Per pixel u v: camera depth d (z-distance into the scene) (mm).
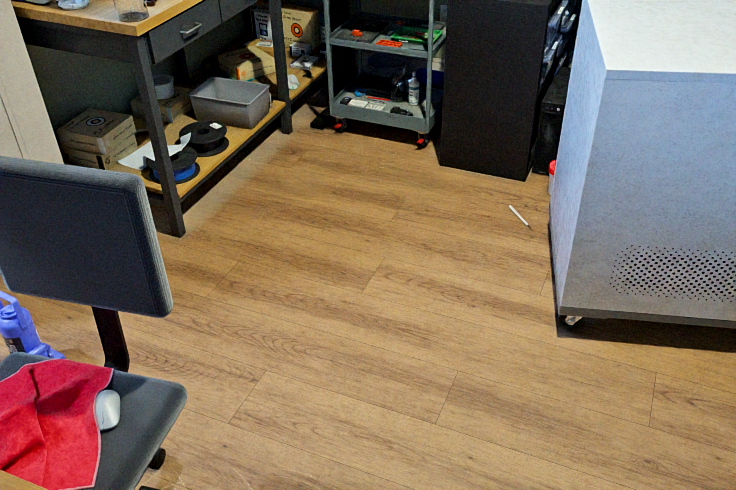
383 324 2428
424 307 2492
